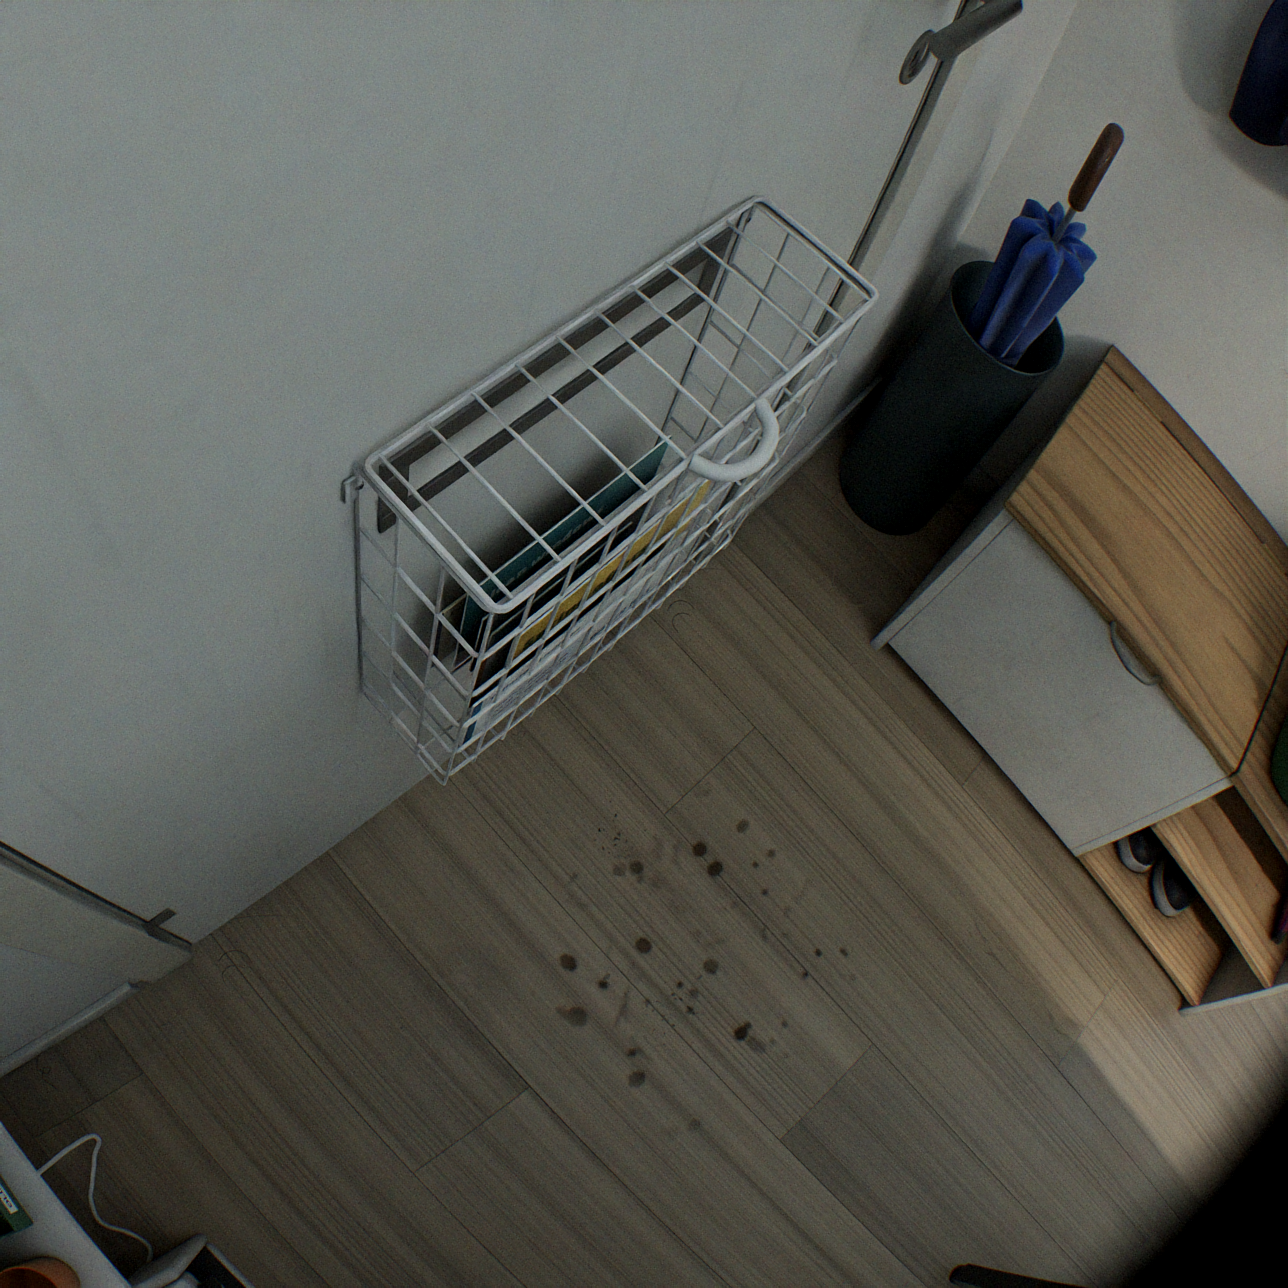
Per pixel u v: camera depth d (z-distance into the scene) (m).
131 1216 1.027
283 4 0.281
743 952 1.205
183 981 1.205
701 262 0.646
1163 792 0.974
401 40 0.325
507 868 1.282
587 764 1.353
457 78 0.359
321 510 0.545
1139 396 1.106
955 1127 1.028
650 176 0.516
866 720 1.366
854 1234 0.962
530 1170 1.065
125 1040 1.160
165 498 0.436
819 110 0.607
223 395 0.411
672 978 1.194
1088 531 1.005
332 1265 0.997
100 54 0.254
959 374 1.201
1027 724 1.181
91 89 0.261
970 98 0.852
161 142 0.292
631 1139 1.079
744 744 1.358
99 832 0.685
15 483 0.361
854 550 1.510
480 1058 1.150
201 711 0.641
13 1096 1.109
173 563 0.481
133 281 0.329
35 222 0.282
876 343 1.380
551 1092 1.121
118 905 0.862
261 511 0.502
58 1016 1.081
